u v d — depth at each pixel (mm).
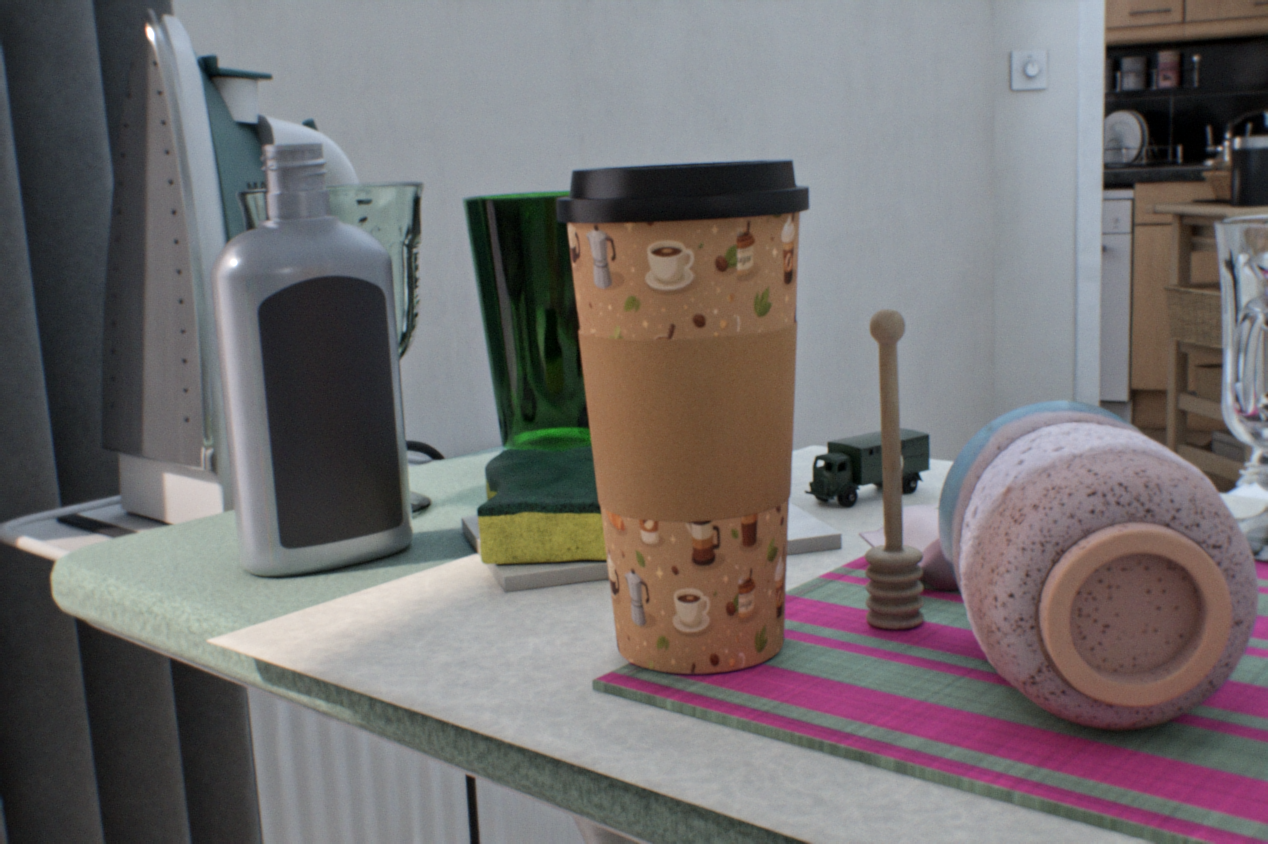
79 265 966
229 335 603
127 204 829
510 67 1635
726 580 467
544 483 626
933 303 3019
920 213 2915
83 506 897
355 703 510
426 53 1502
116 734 1035
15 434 916
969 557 420
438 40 1518
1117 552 384
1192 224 4065
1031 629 397
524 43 1657
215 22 1246
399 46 1463
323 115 1371
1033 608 396
